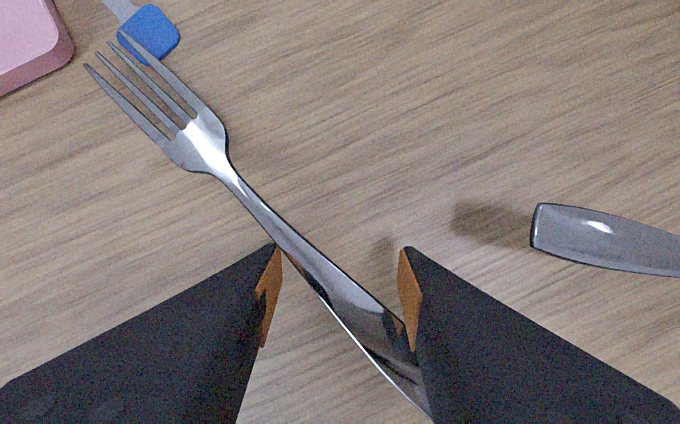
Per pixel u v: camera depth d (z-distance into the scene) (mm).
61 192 132
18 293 130
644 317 129
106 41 129
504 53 134
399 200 131
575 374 58
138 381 55
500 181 132
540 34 135
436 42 135
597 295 129
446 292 84
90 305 129
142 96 130
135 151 132
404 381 102
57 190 132
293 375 128
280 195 131
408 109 133
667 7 135
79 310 129
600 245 96
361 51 134
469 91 134
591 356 63
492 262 130
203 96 133
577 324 129
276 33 135
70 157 132
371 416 127
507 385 55
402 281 108
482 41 135
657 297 129
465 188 132
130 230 131
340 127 133
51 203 131
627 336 129
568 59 134
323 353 128
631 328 129
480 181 132
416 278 94
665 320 129
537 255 130
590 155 132
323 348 128
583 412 51
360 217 131
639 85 134
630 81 134
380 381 128
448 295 83
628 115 133
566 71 134
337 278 106
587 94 133
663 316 129
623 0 135
